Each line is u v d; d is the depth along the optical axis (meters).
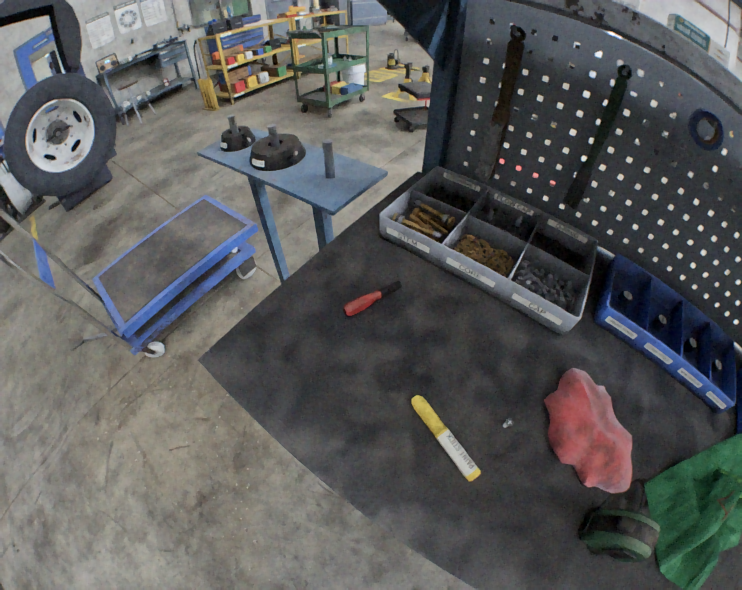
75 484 0.950
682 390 0.339
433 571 0.829
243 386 0.392
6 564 0.524
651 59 0.257
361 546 0.898
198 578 0.797
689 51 0.106
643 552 0.171
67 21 1.047
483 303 0.461
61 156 1.830
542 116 0.457
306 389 0.389
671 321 0.412
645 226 0.439
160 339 1.424
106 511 0.904
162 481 1.015
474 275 0.463
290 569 0.846
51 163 1.707
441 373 0.396
